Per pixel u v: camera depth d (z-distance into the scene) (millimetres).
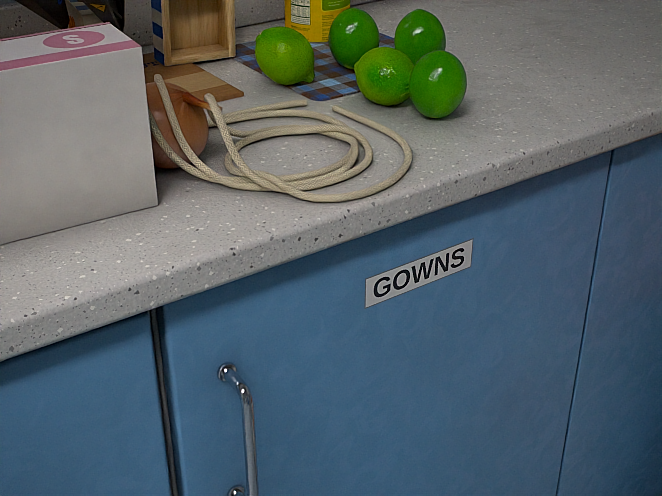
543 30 1099
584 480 1140
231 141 706
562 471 1097
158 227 673
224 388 721
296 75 908
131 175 680
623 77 954
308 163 770
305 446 806
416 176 747
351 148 773
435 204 750
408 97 872
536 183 841
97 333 631
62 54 626
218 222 680
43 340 590
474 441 958
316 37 1043
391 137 813
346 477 858
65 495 673
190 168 725
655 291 1048
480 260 840
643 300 1041
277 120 852
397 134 806
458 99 830
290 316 730
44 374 620
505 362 931
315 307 742
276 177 712
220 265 648
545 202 860
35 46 642
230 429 744
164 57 966
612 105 884
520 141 809
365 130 831
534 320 930
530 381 973
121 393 664
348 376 800
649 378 1128
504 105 884
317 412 796
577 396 1043
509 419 980
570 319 968
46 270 621
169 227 673
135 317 645
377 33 945
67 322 594
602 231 935
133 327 646
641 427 1171
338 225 697
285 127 821
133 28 1030
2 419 615
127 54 638
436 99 822
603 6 1192
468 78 951
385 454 878
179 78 942
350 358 792
